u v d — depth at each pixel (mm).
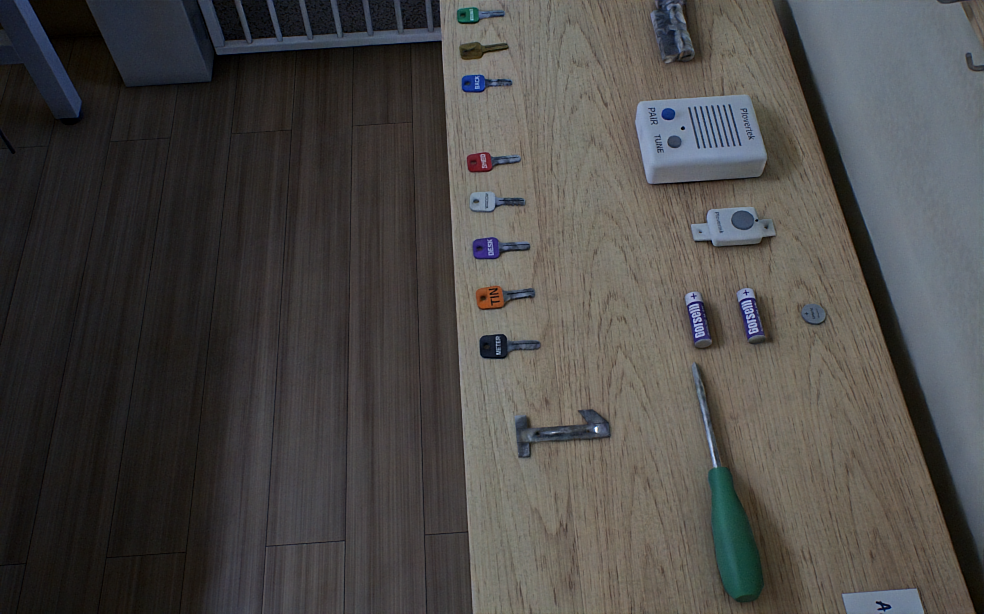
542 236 894
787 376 809
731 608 707
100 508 1584
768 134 955
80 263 1853
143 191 1946
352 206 1912
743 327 836
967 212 725
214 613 1487
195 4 2024
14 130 2045
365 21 2117
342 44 2049
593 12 1056
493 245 886
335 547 1539
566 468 769
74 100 2020
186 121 2047
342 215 1901
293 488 1595
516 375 816
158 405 1684
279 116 2049
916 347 826
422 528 1553
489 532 742
